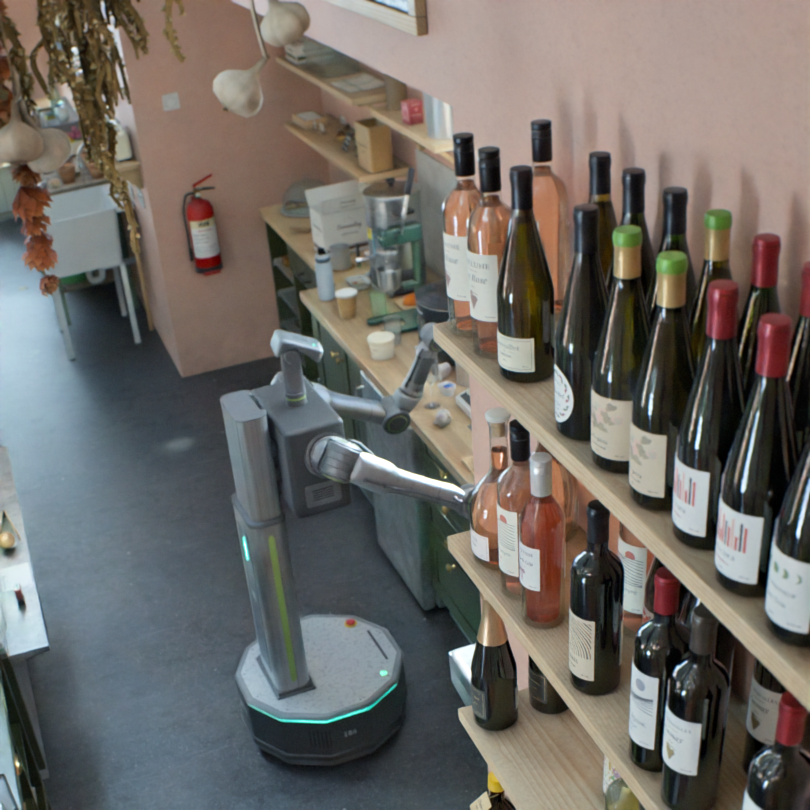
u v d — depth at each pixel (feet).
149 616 16.759
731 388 4.079
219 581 17.244
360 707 13.438
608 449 4.860
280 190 21.497
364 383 15.690
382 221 15.445
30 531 18.994
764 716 4.997
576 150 5.773
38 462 20.841
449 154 15.995
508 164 6.568
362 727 13.595
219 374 22.812
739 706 5.628
